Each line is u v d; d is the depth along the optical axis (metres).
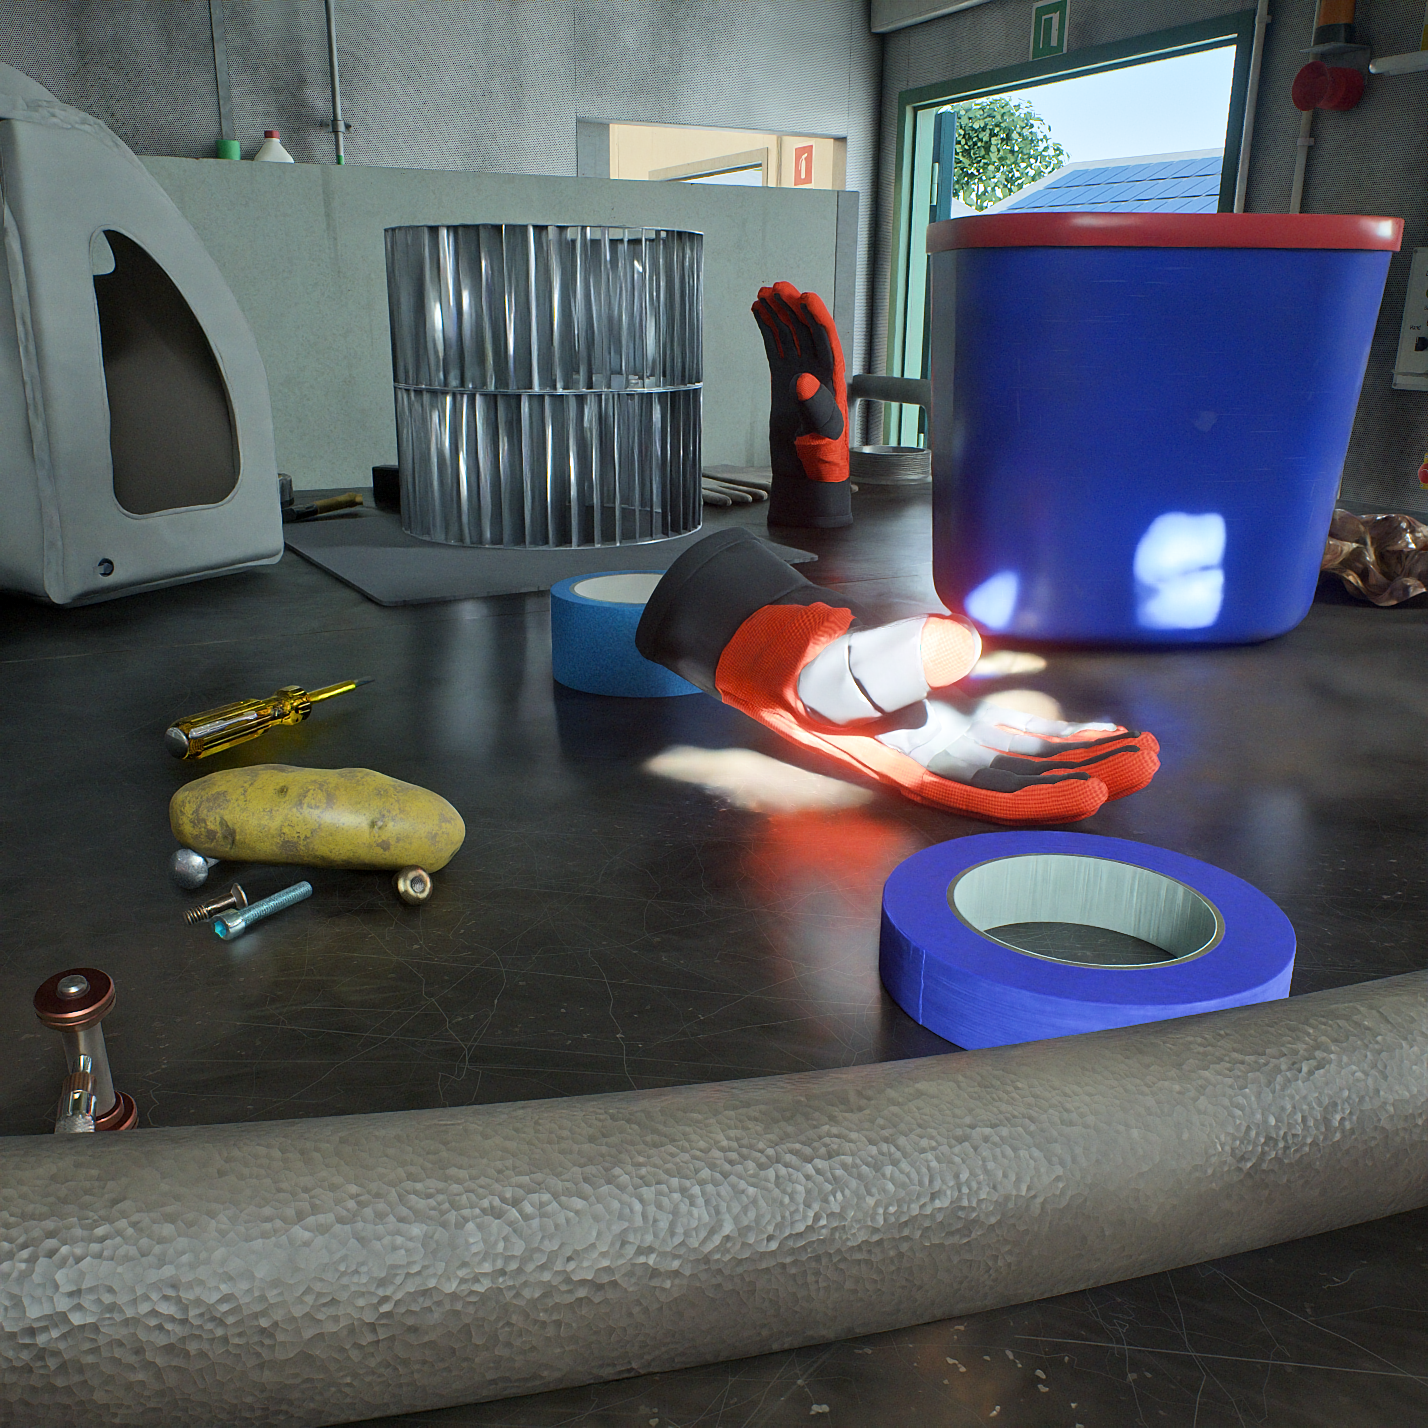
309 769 0.475
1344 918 0.451
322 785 0.462
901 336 4.262
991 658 0.779
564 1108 0.233
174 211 0.878
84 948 0.423
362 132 3.533
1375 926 0.445
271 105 3.422
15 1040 0.370
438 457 1.094
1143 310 0.717
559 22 3.677
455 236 1.030
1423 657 0.789
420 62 3.549
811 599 0.580
